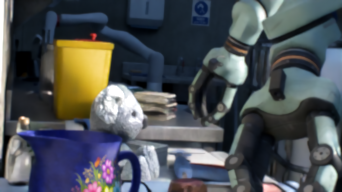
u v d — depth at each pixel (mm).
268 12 1433
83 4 5077
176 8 5261
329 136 631
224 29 5378
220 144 5009
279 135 702
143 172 1124
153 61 3782
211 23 5346
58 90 1671
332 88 674
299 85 680
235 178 635
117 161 666
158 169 1253
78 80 1673
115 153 651
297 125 687
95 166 631
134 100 1192
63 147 621
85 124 1547
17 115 1712
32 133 649
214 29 5357
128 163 1126
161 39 5256
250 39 1456
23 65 3709
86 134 711
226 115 5456
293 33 768
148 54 3849
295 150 2131
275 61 741
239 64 1475
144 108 1830
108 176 640
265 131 702
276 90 674
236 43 1464
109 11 5132
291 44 740
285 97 679
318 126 643
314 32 750
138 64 5214
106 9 5124
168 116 1859
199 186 835
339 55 2072
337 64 2044
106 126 1166
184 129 1714
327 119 650
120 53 5186
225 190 974
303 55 725
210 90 4983
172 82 4846
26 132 640
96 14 3728
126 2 5157
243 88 5470
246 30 1447
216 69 1488
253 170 673
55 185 622
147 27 5136
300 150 2101
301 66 716
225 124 5462
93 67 1677
